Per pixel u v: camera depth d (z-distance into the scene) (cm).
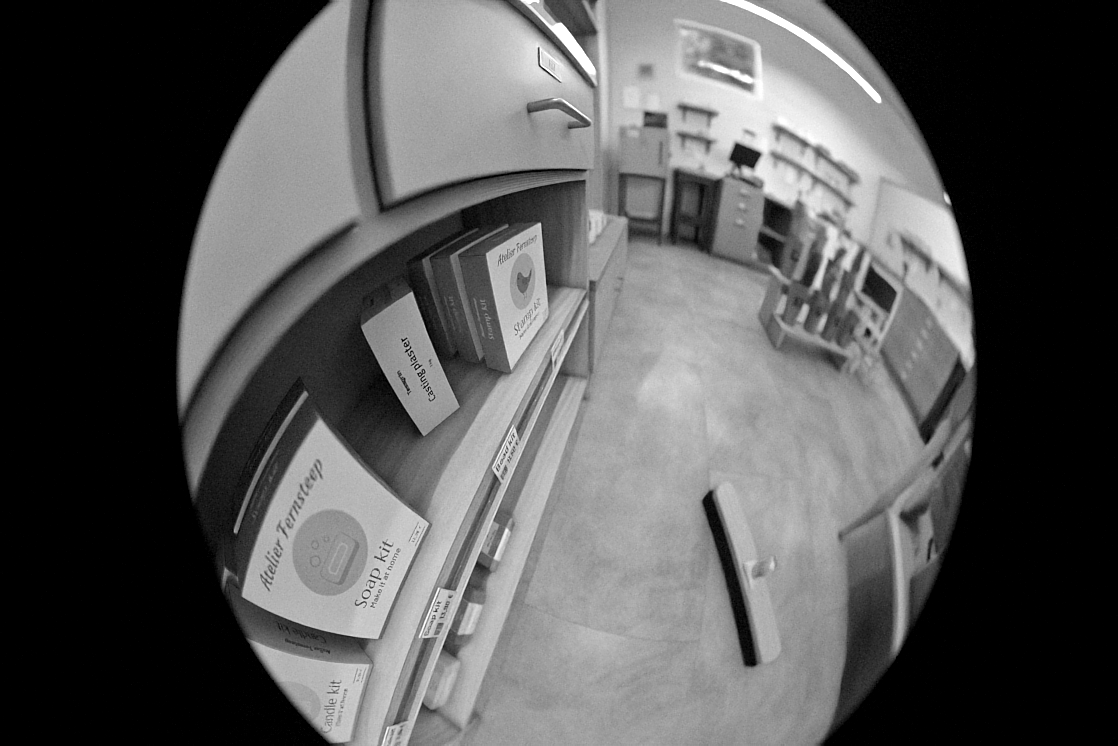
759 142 144.5
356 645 7.4
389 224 9.0
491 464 27.4
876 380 77.2
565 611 40.6
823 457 55.6
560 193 45.6
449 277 30.2
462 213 54.1
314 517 7.2
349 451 11.7
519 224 36.9
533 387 36.2
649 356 100.5
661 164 167.7
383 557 13.6
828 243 127.8
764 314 119.0
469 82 8.2
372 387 36.9
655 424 76.6
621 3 79.7
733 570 39.1
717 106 141.5
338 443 10.4
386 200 7.8
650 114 144.2
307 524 6.4
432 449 28.4
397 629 11.6
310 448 7.8
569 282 59.2
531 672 29.3
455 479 25.7
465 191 14.1
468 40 5.8
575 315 52.4
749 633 26.1
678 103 150.2
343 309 27.9
